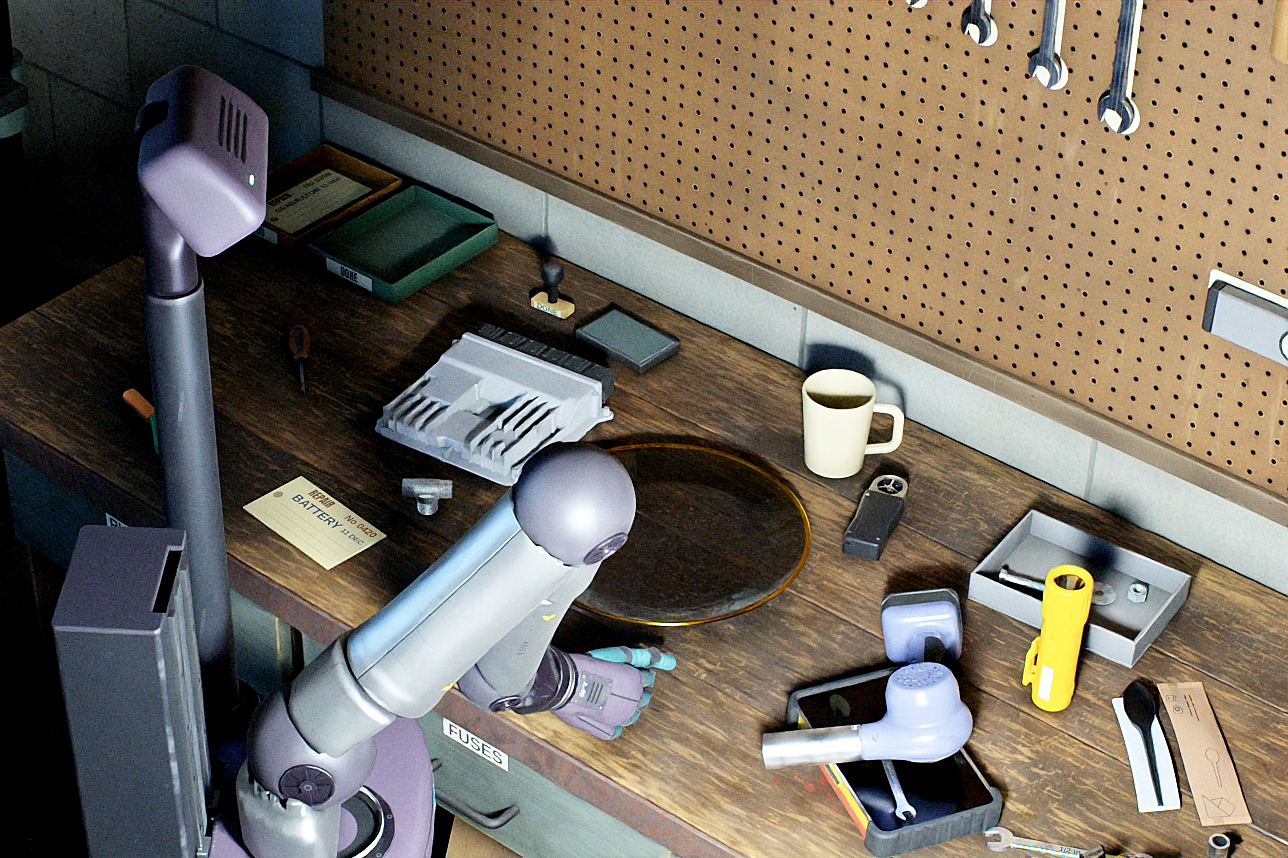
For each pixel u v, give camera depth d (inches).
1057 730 103.64
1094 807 100.03
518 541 82.91
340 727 86.61
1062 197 108.66
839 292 119.56
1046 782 101.16
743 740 102.83
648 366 123.43
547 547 82.71
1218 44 100.06
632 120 123.17
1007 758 102.26
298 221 132.79
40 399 120.52
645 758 101.86
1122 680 106.14
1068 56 105.12
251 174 81.82
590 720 99.95
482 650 85.63
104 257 159.15
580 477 82.07
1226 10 99.08
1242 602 110.41
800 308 122.54
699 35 117.90
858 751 98.57
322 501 114.56
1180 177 104.20
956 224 113.16
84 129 154.40
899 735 98.10
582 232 129.93
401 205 134.43
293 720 87.45
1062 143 107.37
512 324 126.49
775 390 122.48
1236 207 103.05
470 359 120.95
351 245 131.57
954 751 98.43
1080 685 105.85
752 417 120.68
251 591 111.38
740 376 123.35
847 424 114.89
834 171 116.38
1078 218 108.61
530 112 127.47
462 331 125.86
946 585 110.97
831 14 112.30
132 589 84.96
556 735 102.82
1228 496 109.50
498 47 126.83
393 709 86.30
